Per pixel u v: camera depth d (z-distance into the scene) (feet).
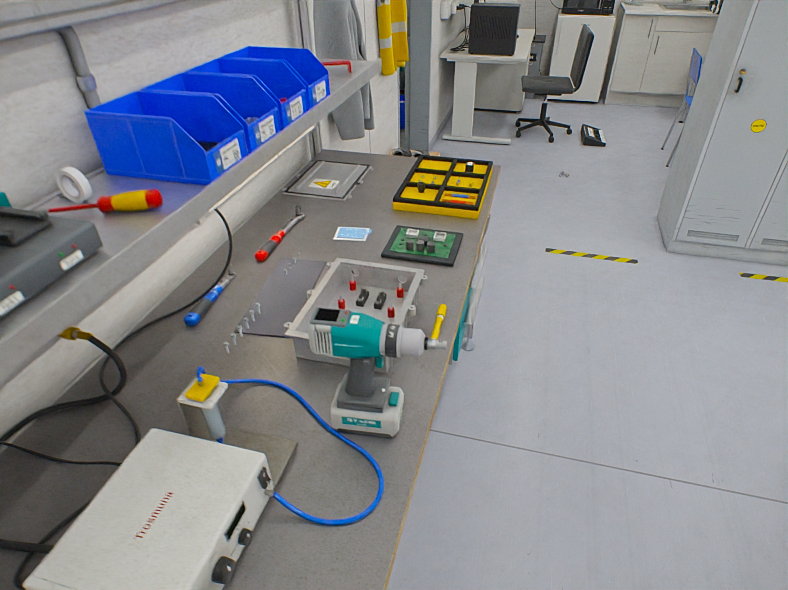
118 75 3.665
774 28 7.772
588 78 17.855
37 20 2.811
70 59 3.279
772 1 7.599
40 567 2.105
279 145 3.898
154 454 2.546
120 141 3.195
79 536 2.210
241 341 3.722
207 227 4.962
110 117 3.103
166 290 4.511
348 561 2.442
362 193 5.714
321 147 6.770
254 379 3.369
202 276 4.405
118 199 2.872
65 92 3.279
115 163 3.304
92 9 3.166
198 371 2.721
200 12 4.415
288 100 4.009
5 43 2.874
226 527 2.262
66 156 3.353
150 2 3.562
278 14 5.663
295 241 4.873
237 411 3.192
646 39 16.913
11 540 2.496
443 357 3.571
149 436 2.636
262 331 3.792
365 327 2.656
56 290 2.321
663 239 10.639
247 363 3.537
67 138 3.341
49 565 2.111
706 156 9.022
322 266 4.496
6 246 2.315
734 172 9.053
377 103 9.530
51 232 2.417
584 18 16.883
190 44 4.351
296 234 4.981
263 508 2.619
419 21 12.764
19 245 2.322
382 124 10.026
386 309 3.971
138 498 2.353
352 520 2.585
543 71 19.980
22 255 2.252
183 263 4.685
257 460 2.514
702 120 9.212
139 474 2.455
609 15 16.947
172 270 4.550
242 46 5.089
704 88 9.372
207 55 4.588
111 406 3.233
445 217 5.241
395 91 10.572
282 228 4.935
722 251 10.004
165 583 2.050
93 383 3.395
